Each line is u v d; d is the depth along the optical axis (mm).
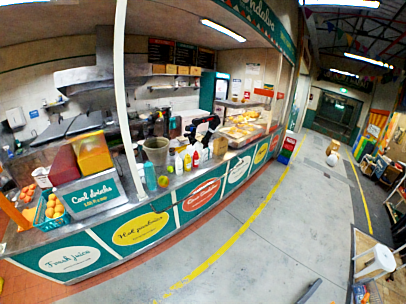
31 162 1038
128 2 883
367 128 3293
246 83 3247
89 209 570
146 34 2072
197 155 1146
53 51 1070
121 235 781
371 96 2968
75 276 508
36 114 1220
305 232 1304
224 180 1564
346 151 3840
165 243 1258
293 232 1346
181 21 1611
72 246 487
